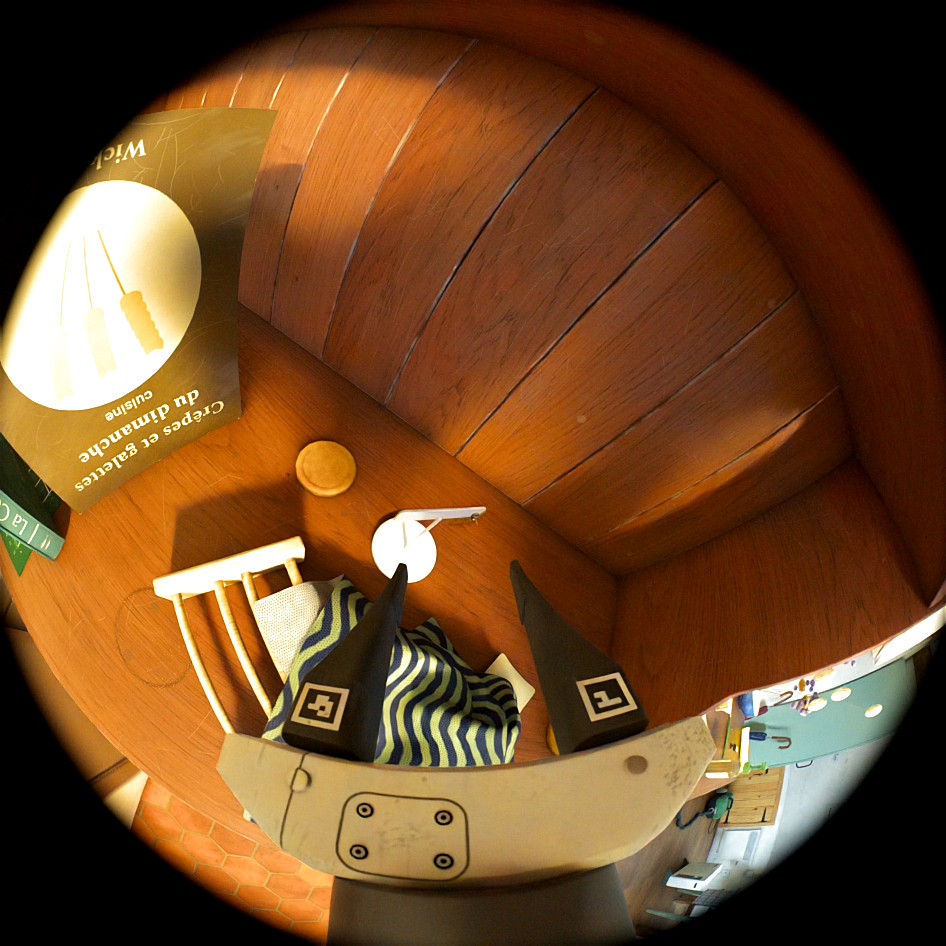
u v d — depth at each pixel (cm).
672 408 20.9
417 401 29.9
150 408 12.4
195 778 6.5
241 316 26.7
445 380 27.1
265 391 24.8
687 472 24.1
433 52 5.7
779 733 76.2
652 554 33.2
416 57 6.1
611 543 34.4
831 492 15.1
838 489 14.3
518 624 27.3
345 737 5.2
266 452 22.4
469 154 12.6
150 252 5.8
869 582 7.9
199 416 17.5
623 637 31.1
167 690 9.2
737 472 21.6
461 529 29.6
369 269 21.2
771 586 17.9
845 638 8.0
